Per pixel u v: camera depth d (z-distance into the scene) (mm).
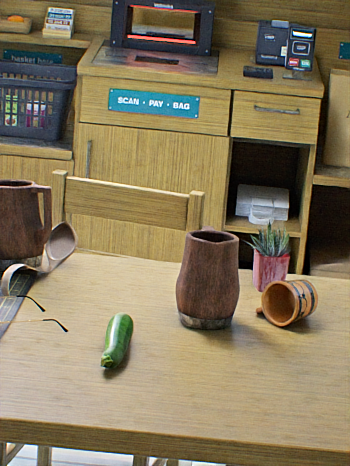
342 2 5095
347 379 2631
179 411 2427
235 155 5250
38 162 4666
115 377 2542
